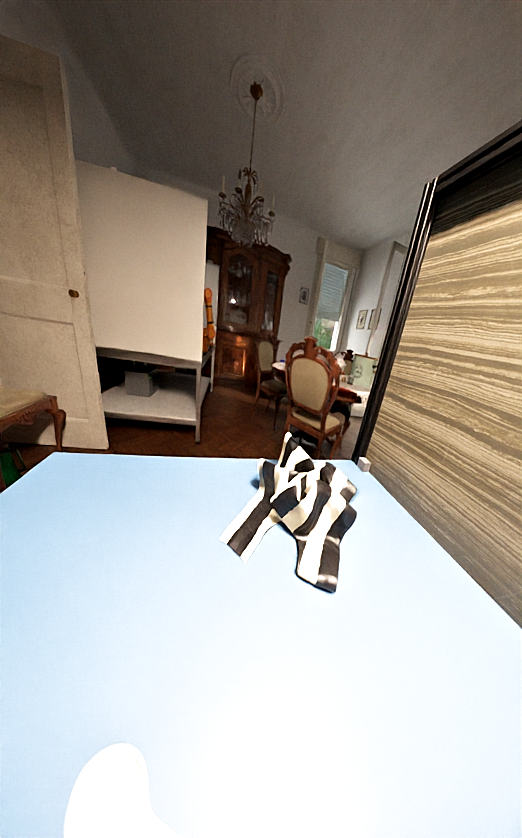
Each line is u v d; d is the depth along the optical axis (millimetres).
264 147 2468
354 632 229
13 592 195
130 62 1786
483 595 293
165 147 2733
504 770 152
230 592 245
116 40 1636
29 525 258
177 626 205
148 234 1366
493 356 306
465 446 341
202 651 192
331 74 1621
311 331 4046
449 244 377
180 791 126
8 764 119
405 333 473
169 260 1445
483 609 274
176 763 135
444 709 181
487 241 317
